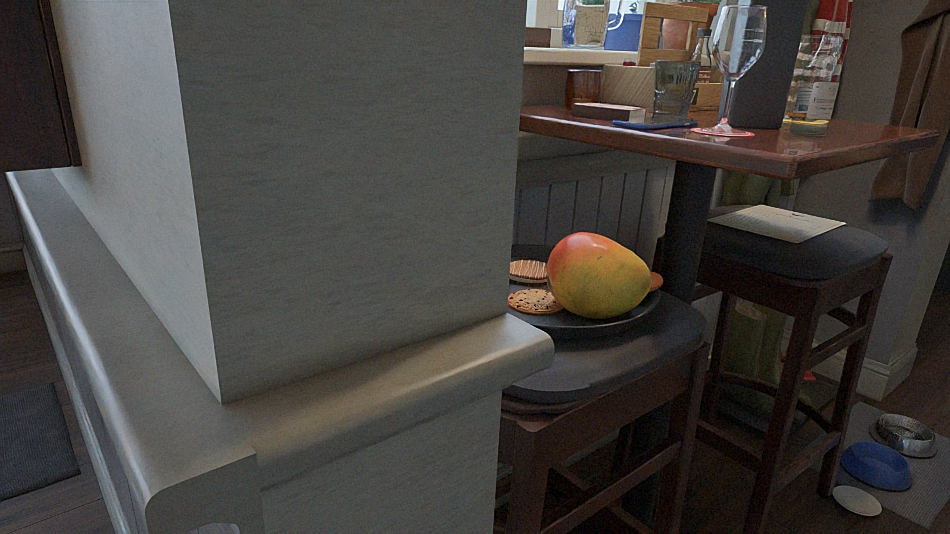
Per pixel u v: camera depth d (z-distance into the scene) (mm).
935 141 1084
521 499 756
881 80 2010
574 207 1471
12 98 645
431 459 550
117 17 407
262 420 385
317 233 405
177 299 440
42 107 664
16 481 1636
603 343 817
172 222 403
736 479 1762
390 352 476
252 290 388
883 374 2171
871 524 1612
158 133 383
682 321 907
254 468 357
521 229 1369
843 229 1401
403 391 425
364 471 500
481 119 466
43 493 1601
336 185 404
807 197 2266
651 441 1340
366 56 389
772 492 1374
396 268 457
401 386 429
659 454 964
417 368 454
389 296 461
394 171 430
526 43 1249
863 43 2028
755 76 982
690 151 832
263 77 352
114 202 576
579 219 1493
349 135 398
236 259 375
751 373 2079
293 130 373
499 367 476
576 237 829
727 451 1426
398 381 435
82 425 1724
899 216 2048
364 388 425
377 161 418
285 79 360
